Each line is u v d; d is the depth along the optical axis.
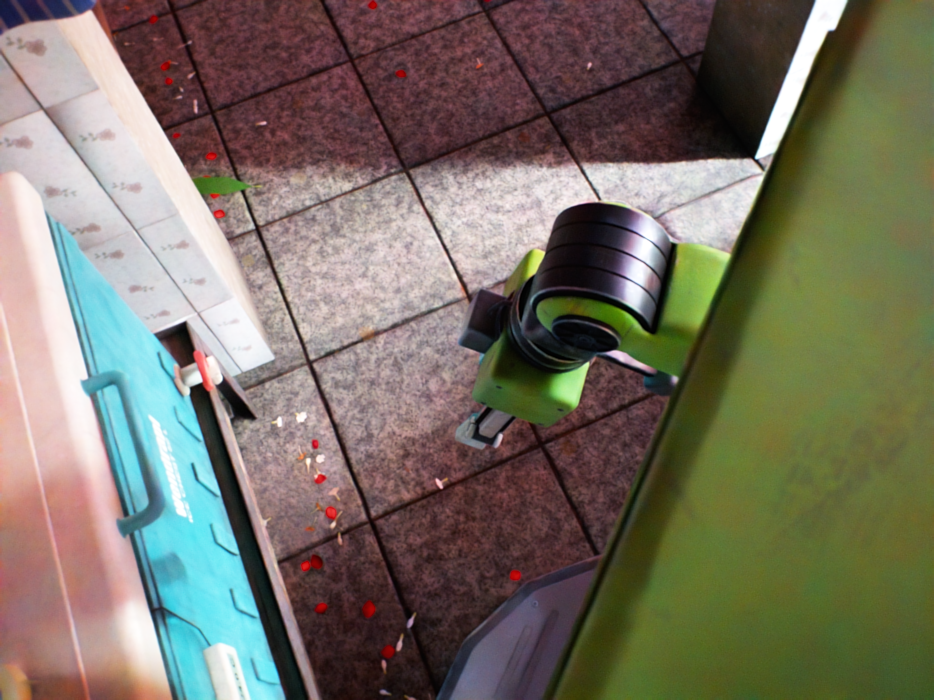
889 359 0.134
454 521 1.361
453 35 1.784
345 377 1.474
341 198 1.629
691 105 1.678
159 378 1.013
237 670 0.767
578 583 1.059
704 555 0.123
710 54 1.618
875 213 0.145
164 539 0.776
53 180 0.959
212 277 1.226
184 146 1.699
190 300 1.250
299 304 1.538
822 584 0.120
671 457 0.130
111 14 1.858
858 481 0.126
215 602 0.857
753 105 1.547
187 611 0.757
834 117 0.153
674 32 1.757
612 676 0.117
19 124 0.879
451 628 1.294
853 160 0.149
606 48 1.748
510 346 0.545
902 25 0.161
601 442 1.403
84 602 0.630
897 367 0.133
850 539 0.123
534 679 1.016
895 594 0.119
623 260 0.447
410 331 1.504
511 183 1.623
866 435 0.129
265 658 0.964
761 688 0.115
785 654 0.117
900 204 0.145
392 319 1.516
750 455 0.128
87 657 0.614
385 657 1.281
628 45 1.749
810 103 0.158
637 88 1.702
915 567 0.121
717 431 0.130
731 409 0.132
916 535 0.122
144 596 0.667
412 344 1.494
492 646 1.034
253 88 1.752
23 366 0.714
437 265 1.557
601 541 1.337
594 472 1.383
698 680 0.116
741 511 0.125
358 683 1.268
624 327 0.452
